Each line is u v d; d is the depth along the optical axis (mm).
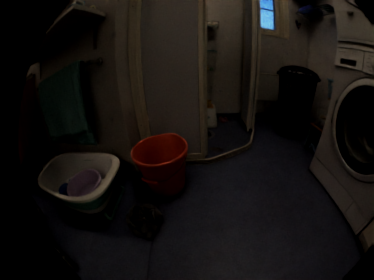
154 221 526
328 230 445
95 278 215
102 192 447
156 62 665
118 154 728
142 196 698
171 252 443
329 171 656
